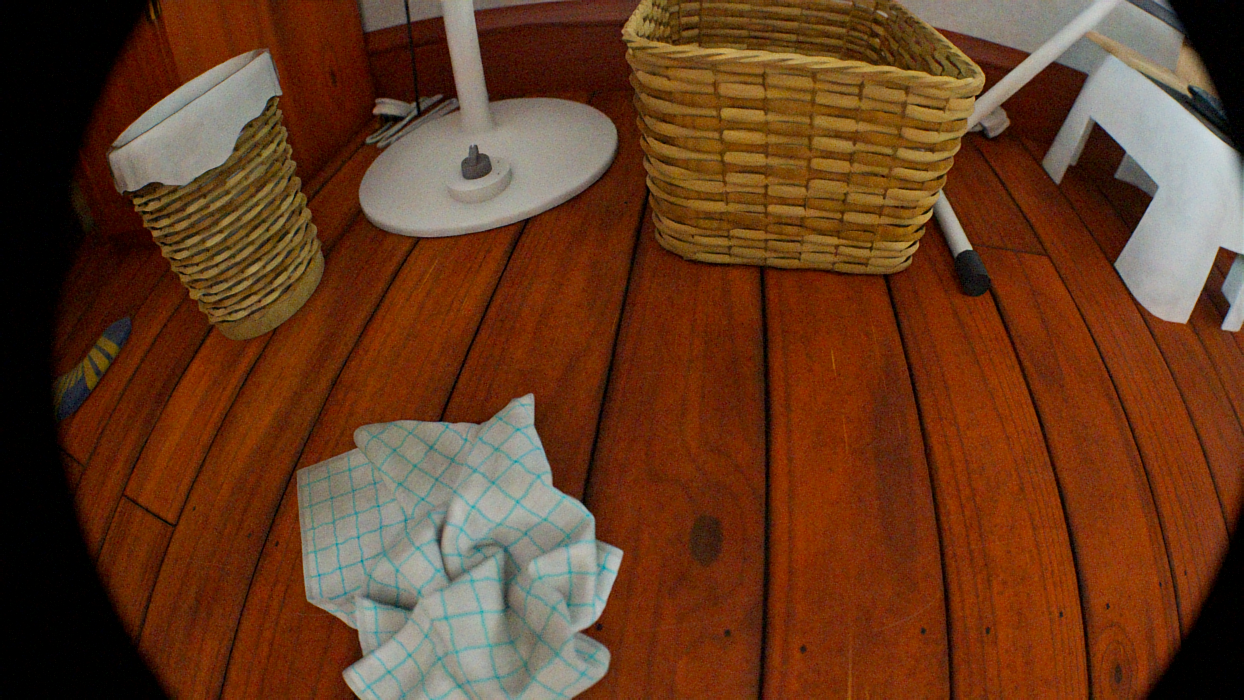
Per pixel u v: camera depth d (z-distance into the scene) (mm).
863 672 241
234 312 411
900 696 228
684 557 298
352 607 242
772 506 319
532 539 296
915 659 242
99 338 421
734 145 372
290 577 274
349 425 361
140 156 246
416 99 705
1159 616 214
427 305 448
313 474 329
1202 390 343
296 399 377
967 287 434
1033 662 224
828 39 605
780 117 348
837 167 370
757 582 285
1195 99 355
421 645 243
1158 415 333
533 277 468
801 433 354
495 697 217
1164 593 225
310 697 219
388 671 233
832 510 314
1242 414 313
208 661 217
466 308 443
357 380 391
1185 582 224
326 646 245
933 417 356
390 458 323
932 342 406
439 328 428
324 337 425
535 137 590
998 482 315
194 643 223
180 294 487
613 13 672
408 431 343
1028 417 349
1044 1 536
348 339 423
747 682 244
